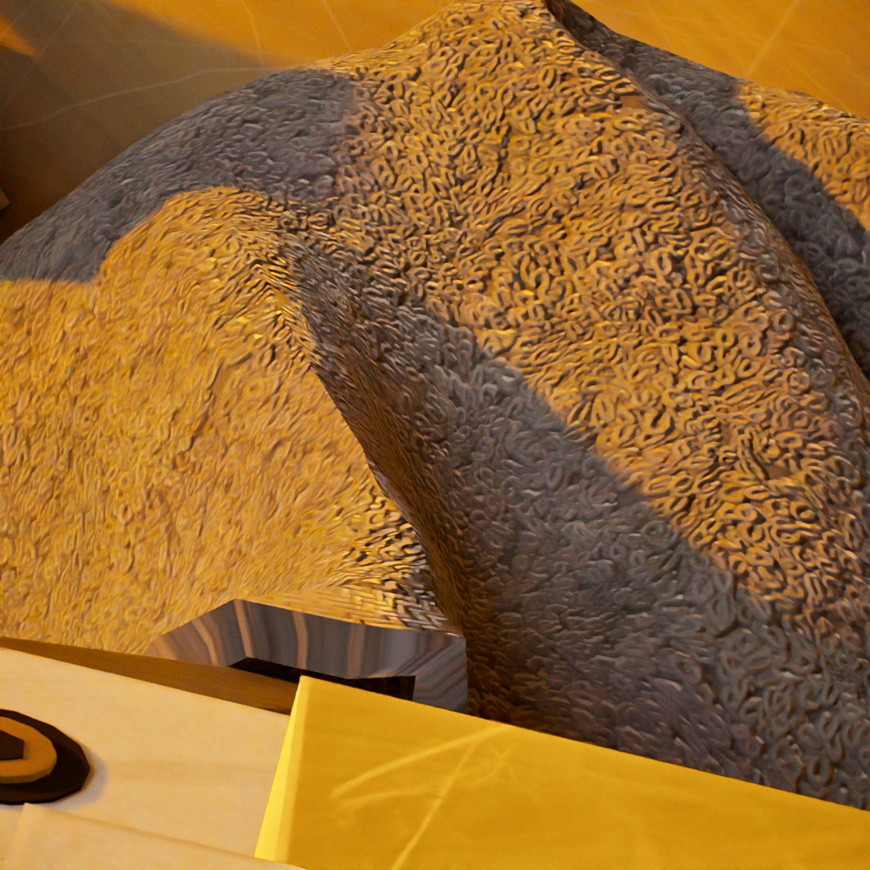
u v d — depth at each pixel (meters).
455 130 0.245
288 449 0.198
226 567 0.198
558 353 0.229
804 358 0.226
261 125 0.246
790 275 0.234
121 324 0.227
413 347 0.228
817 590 0.210
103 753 0.108
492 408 0.226
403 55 0.254
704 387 0.224
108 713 0.111
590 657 0.203
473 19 0.254
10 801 0.101
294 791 0.084
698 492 0.217
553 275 0.233
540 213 0.238
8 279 0.247
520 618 0.207
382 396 0.219
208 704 0.115
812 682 0.204
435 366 0.227
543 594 0.209
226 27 0.288
